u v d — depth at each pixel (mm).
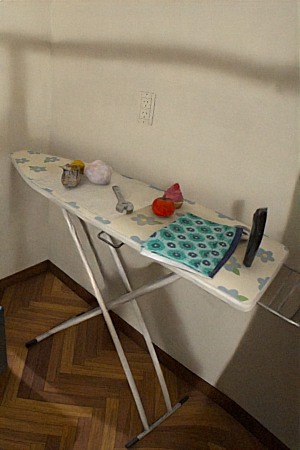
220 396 1204
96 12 1341
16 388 1439
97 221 986
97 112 1493
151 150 1305
